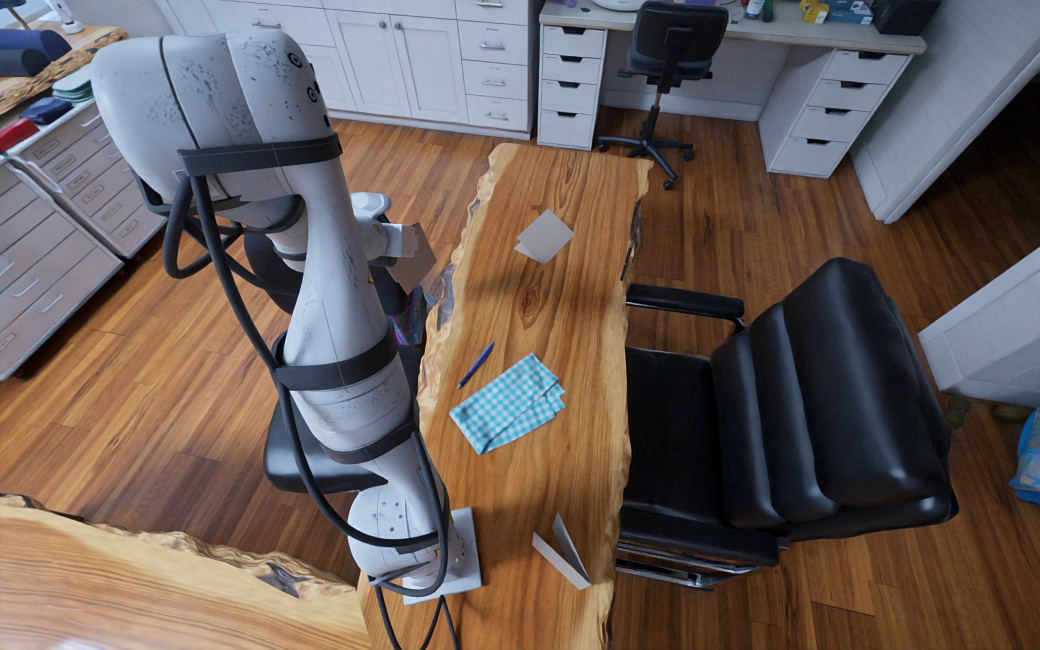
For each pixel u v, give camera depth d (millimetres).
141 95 208
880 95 2129
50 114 1703
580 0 2221
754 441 948
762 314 1037
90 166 1864
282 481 1136
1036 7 1625
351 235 292
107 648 665
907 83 2272
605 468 819
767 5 2071
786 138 2390
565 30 2358
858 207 2390
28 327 1753
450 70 2435
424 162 2647
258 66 225
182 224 243
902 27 1941
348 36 2399
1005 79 1719
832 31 1994
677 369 1235
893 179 2252
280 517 1482
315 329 307
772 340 976
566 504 782
